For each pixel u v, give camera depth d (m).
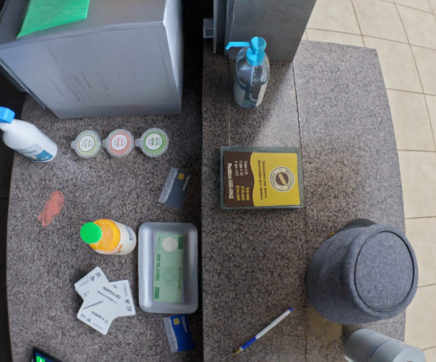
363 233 0.508
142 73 0.602
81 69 0.568
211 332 0.625
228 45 0.557
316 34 1.919
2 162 1.685
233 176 0.676
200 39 0.858
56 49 0.493
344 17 1.966
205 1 0.890
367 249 0.497
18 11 0.463
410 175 1.736
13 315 0.683
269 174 0.679
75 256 0.726
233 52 0.729
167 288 0.713
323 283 0.540
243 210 0.681
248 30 0.647
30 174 0.764
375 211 0.687
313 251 0.666
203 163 0.699
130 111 0.768
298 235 0.672
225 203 0.665
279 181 0.677
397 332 0.628
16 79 0.573
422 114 1.828
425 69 1.909
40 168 0.769
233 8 0.579
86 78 0.602
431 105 1.847
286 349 0.620
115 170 0.773
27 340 0.671
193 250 0.732
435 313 1.560
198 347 0.691
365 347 0.537
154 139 0.758
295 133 0.720
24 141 0.633
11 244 0.724
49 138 0.748
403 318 0.635
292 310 0.639
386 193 0.697
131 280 0.719
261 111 0.729
